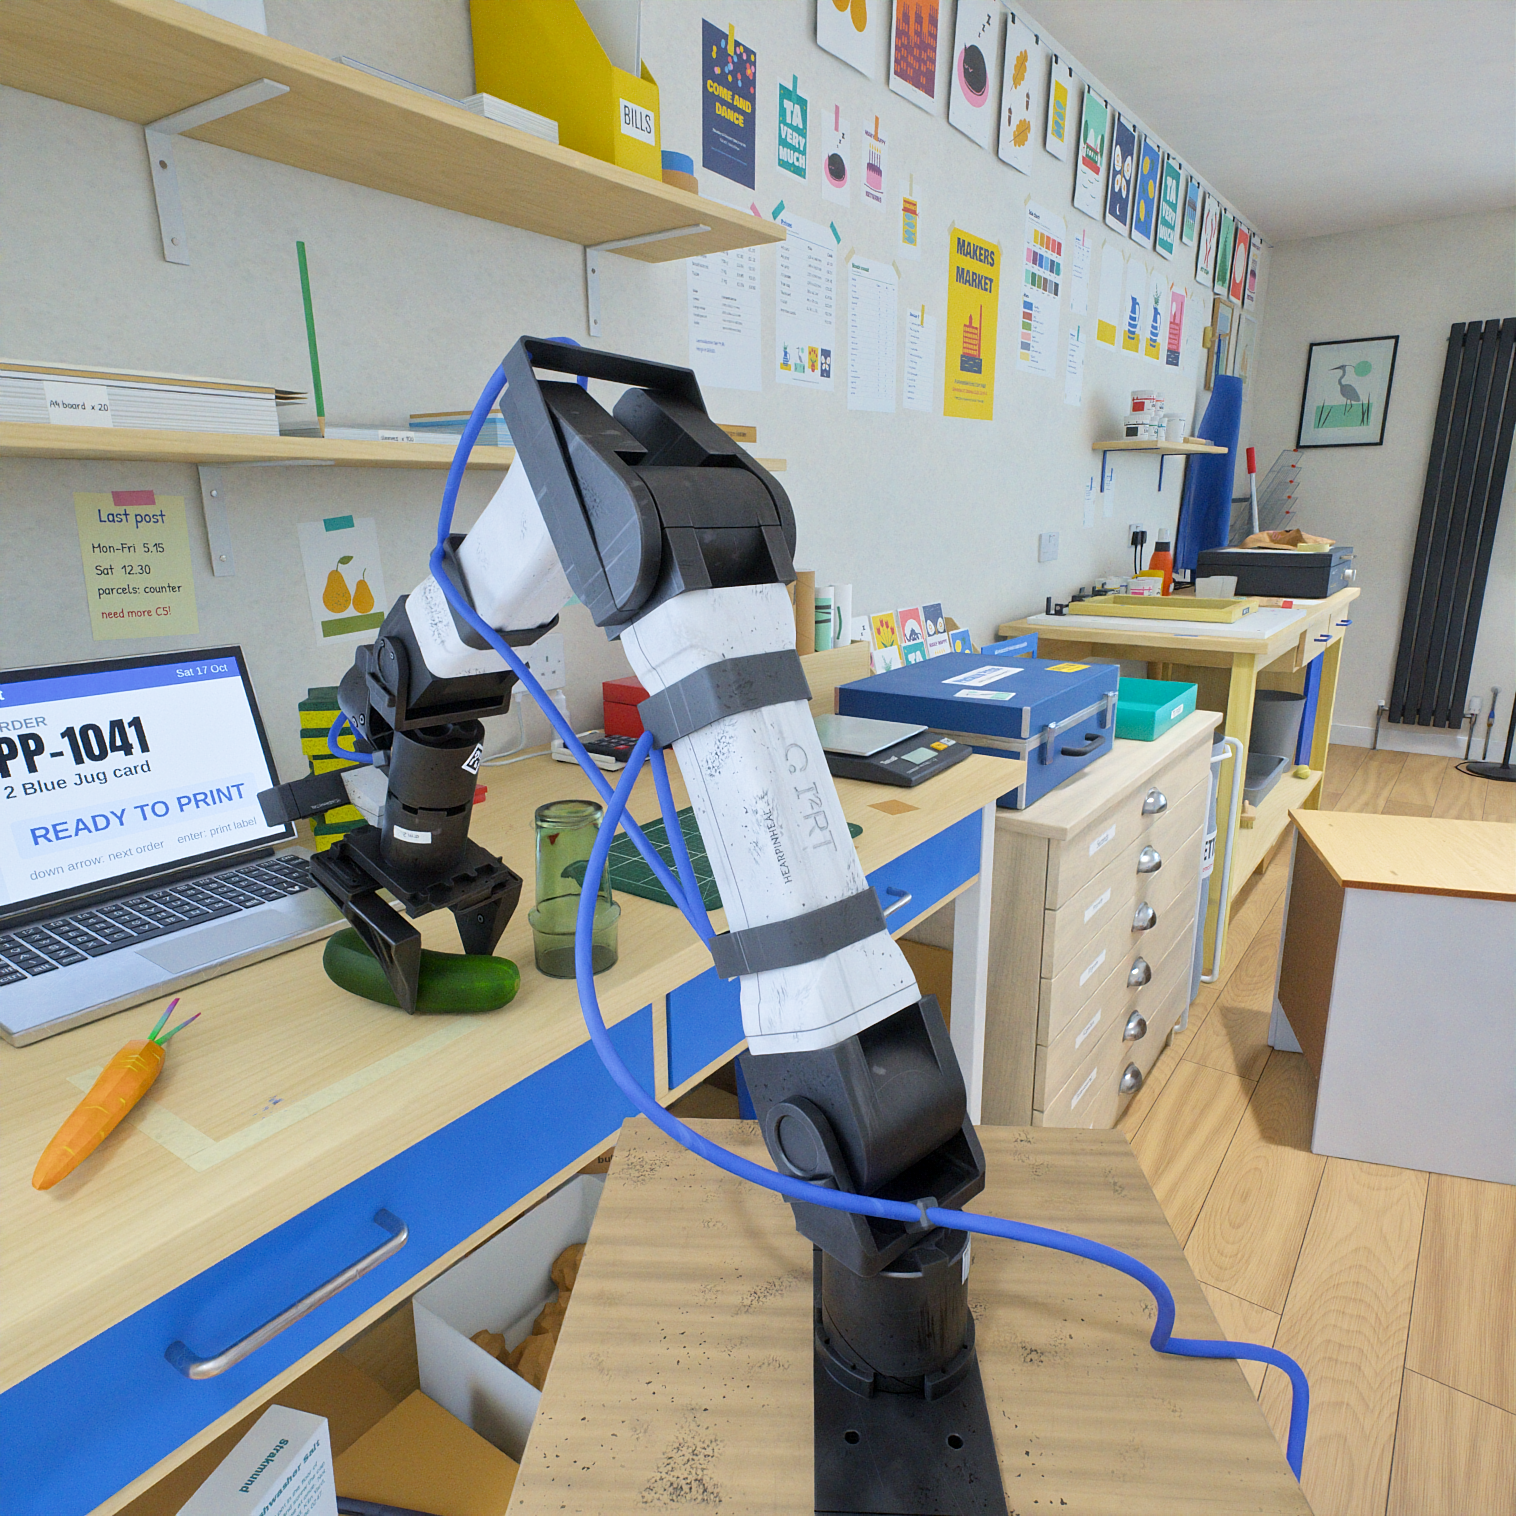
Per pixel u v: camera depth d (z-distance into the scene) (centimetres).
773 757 43.1
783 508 46.9
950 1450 40.4
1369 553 504.3
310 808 72.3
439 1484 103.3
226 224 112.5
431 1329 120.8
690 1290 49.6
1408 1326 163.3
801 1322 47.7
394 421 131.6
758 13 177.6
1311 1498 136.2
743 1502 39.4
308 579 125.1
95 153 102.2
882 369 226.6
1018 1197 55.9
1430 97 322.2
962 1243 42.9
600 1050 39.2
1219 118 333.9
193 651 103.4
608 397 161.1
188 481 112.7
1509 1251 179.3
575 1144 82.7
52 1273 51.3
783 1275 50.5
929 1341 42.2
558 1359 45.8
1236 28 270.3
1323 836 212.4
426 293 133.0
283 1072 68.3
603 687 159.1
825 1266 44.0
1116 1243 52.6
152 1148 60.7
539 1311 139.3
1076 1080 173.9
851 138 204.9
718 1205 55.4
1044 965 156.0
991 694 161.5
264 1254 61.6
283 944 85.4
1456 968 188.8
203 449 88.6
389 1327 137.7
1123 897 182.5
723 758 43.5
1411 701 500.0
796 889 42.1
